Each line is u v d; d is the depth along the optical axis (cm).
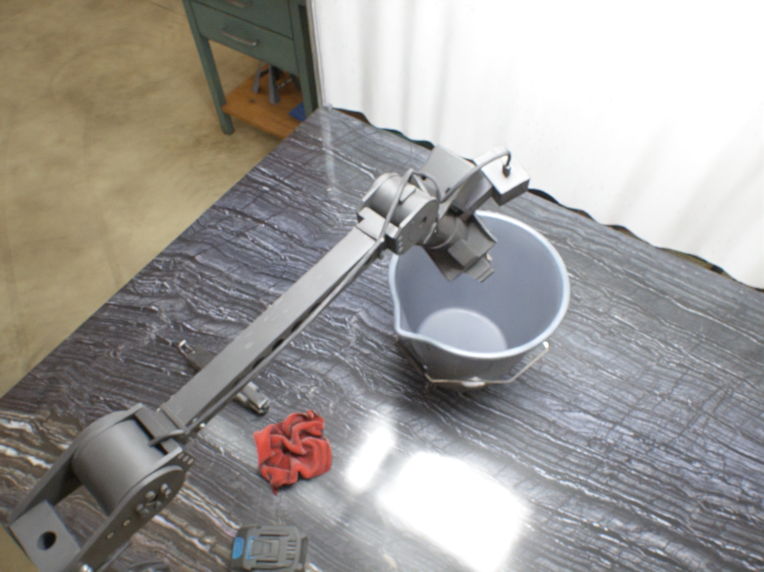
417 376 112.0
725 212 116.4
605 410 107.7
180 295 123.5
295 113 254.8
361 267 60.0
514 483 100.0
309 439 102.7
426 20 122.6
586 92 114.5
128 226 240.5
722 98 99.6
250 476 100.9
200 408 51.2
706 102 101.9
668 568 92.0
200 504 98.2
